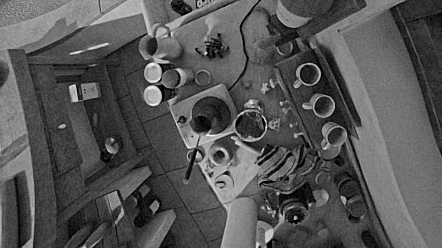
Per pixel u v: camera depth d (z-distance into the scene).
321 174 0.542
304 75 0.416
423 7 0.241
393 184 0.297
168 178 1.334
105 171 1.109
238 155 0.551
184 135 0.502
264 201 0.528
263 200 0.529
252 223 0.417
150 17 0.611
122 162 1.172
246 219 0.423
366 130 0.365
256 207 0.506
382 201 0.387
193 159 0.388
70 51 1.030
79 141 1.095
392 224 0.377
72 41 0.943
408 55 0.325
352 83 0.354
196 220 1.277
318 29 0.354
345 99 0.430
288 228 0.512
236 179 0.539
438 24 0.250
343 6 0.228
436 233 0.279
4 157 0.625
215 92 0.519
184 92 0.574
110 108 1.228
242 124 0.467
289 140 0.558
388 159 0.300
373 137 0.338
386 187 0.335
